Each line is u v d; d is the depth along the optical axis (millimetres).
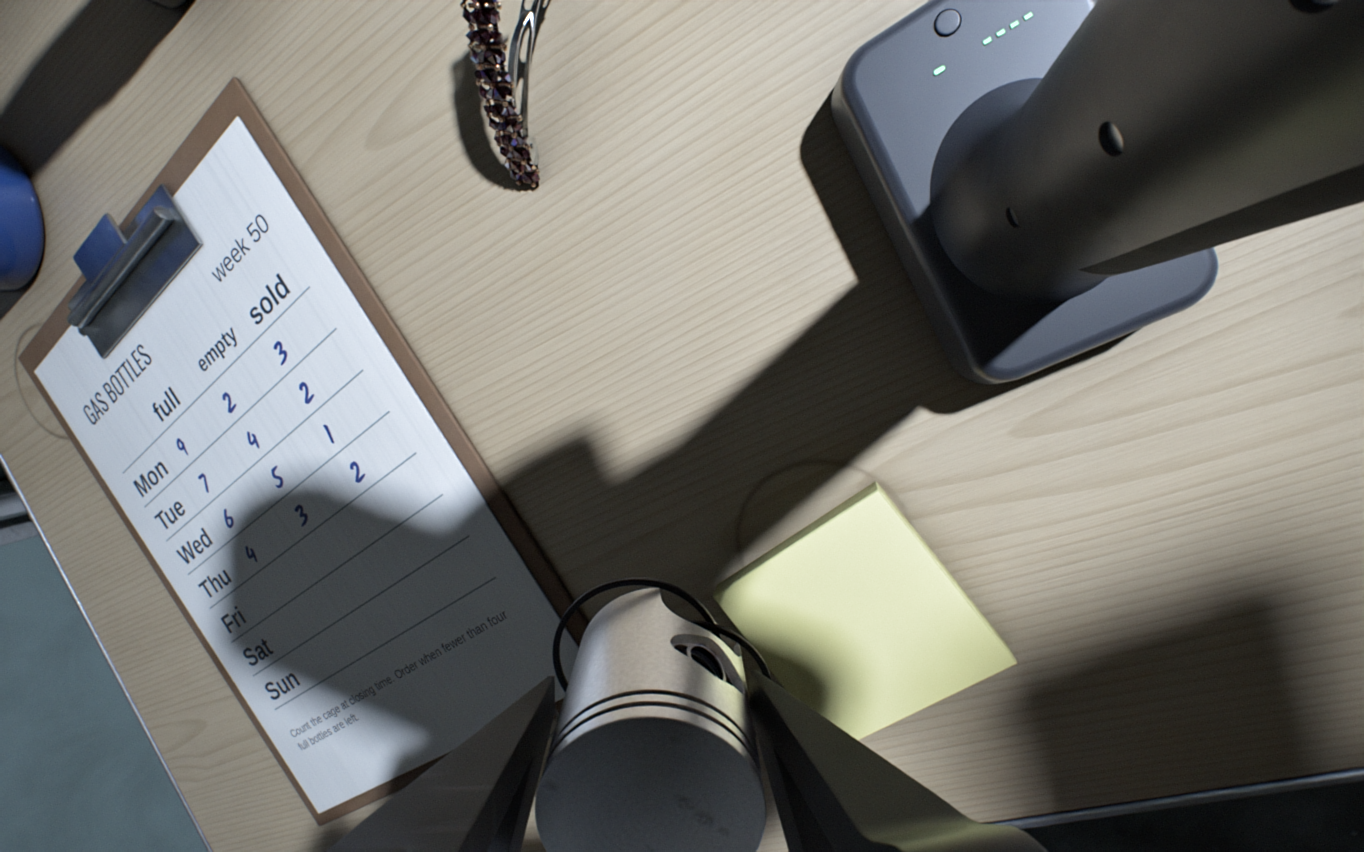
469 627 250
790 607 201
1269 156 60
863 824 84
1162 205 80
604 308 210
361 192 230
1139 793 189
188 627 310
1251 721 176
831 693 202
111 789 1011
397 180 225
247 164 238
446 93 212
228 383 264
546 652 241
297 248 239
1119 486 175
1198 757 182
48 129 272
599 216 205
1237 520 168
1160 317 147
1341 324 153
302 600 276
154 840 1033
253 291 250
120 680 336
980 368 160
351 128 226
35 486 325
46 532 330
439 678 260
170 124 251
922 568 186
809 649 201
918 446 189
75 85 262
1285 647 170
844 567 193
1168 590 176
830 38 174
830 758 101
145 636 322
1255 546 168
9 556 1013
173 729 330
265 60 232
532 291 217
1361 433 156
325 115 228
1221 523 169
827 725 112
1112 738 188
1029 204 113
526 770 114
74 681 1023
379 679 271
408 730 272
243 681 299
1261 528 166
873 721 200
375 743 280
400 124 220
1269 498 165
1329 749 172
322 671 281
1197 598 174
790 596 200
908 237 161
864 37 172
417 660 262
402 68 215
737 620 207
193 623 303
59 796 954
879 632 193
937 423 186
